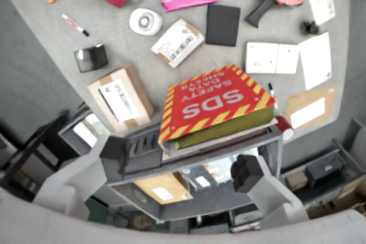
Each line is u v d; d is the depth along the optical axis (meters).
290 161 2.152
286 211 0.053
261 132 0.405
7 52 0.945
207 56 0.494
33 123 1.533
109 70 0.506
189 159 0.426
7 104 1.313
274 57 0.463
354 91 1.357
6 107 1.338
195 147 0.337
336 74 0.510
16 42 0.911
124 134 0.697
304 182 1.945
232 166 0.090
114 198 2.719
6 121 1.477
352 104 1.483
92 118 0.837
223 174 0.630
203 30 0.439
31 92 1.264
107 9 0.374
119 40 0.443
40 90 1.266
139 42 0.454
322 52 0.455
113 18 0.395
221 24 0.414
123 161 0.074
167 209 0.738
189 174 0.620
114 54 0.472
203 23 0.424
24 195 0.756
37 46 0.983
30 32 0.891
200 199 0.716
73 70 0.489
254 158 0.080
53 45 0.416
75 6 0.349
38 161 1.011
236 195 0.657
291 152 2.012
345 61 0.467
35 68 1.109
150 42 0.457
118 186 0.530
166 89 0.568
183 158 0.454
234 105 0.309
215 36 0.439
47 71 1.152
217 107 0.328
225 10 0.386
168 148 0.360
